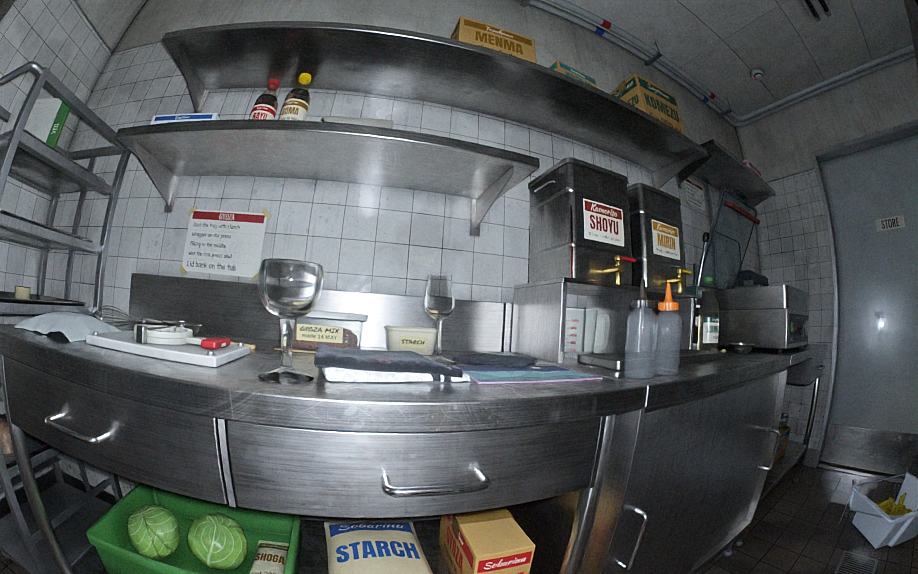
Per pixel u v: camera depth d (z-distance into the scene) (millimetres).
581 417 417
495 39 818
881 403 611
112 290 693
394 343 779
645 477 474
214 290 785
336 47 726
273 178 874
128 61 682
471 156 747
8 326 203
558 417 407
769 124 1402
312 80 867
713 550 594
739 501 650
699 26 1002
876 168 659
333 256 915
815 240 1171
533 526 695
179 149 618
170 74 755
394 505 354
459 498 376
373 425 344
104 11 458
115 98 677
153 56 723
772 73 1033
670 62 1279
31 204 468
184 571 324
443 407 367
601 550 456
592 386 468
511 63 789
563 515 596
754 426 658
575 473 425
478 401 379
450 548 661
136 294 702
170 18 733
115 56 653
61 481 461
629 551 464
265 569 483
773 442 683
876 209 717
